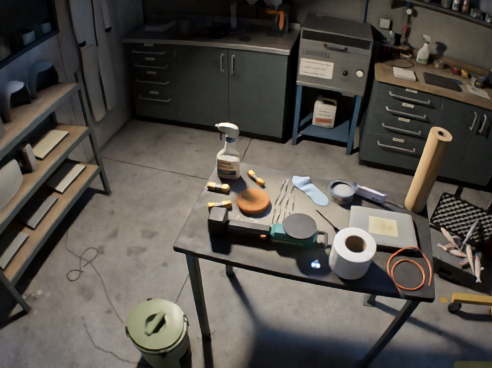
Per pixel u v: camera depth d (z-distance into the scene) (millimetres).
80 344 1744
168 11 3269
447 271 2059
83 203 2631
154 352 1439
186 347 1618
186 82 3051
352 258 1132
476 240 2118
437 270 2089
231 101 3052
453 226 2205
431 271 1193
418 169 1345
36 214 2080
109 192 2703
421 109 2475
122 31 3058
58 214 2126
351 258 1132
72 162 2543
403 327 1853
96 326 1850
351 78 2677
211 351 1784
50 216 2108
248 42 2721
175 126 3460
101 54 2726
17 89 1679
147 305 1617
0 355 1579
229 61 2817
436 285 2064
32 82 1867
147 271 2183
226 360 1744
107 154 3115
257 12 3058
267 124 3097
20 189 1803
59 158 2036
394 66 2580
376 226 1344
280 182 1579
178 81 3066
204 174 2916
